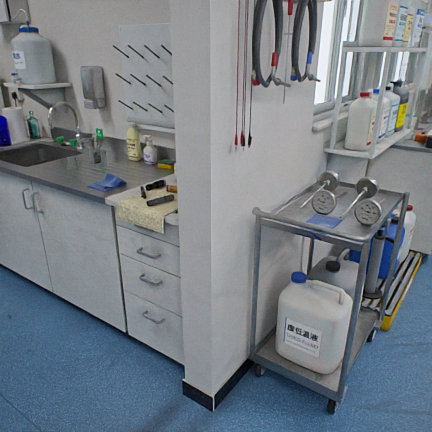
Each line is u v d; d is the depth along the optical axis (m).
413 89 3.689
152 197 1.729
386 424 1.680
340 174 2.455
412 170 2.758
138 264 1.810
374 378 1.914
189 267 1.519
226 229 1.473
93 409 1.748
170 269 1.689
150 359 2.028
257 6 1.232
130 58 2.175
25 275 2.568
